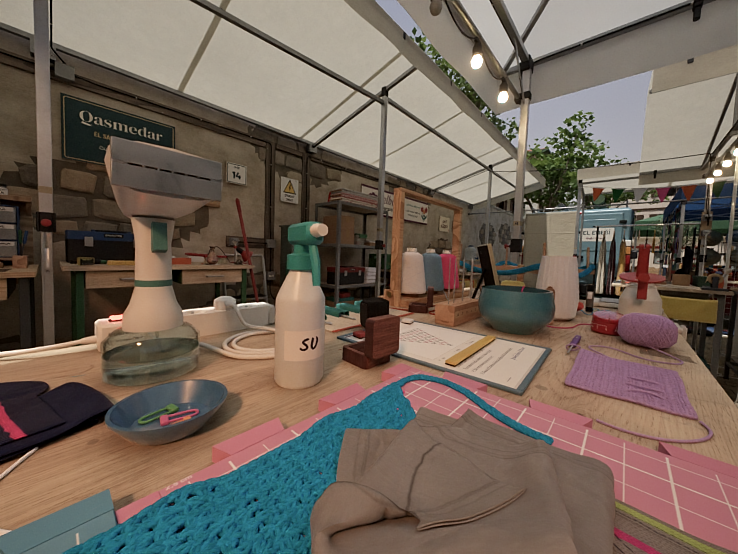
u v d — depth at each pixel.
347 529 0.135
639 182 3.734
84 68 1.858
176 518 0.151
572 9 1.425
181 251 2.323
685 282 2.307
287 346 0.331
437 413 0.267
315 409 0.295
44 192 1.168
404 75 2.291
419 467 0.186
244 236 2.105
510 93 1.801
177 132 2.251
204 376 0.361
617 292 4.429
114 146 0.265
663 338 0.527
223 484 0.179
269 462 0.196
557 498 0.139
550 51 1.636
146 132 2.087
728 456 0.245
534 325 0.590
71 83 1.804
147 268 0.344
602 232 5.179
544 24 1.519
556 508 0.130
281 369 0.335
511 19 1.369
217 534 0.147
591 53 1.533
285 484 0.177
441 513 0.143
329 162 3.365
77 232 1.645
